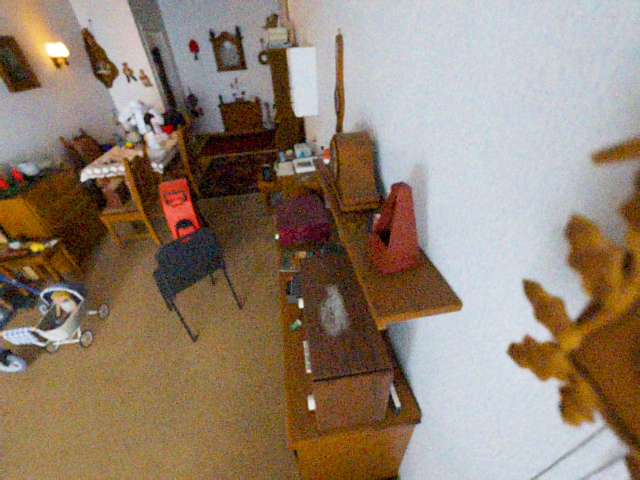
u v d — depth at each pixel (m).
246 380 1.788
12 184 2.493
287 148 3.614
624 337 0.209
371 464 1.142
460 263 0.603
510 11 0.400
